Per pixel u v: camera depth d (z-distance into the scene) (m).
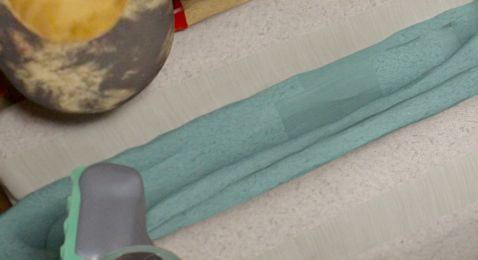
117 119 0.611
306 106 0.613
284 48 0.623
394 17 0.629
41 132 0.607
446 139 0.582
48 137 0.608
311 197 0.575
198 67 0.615
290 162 0.595
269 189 0.594
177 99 0.615
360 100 0.624
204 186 0.603
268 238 0.573
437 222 0.590
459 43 0.637
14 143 0.606
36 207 0.601
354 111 0.615
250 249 0.571
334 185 0.577
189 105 0.618
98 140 0.612
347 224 0.579
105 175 0.248
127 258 0.223
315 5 0.622
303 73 0.616
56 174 0.612
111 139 0.613
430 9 0.631
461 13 0.626
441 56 0.620
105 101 0.440
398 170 0.576
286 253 0.575
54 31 0.412
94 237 0.230
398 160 0.579
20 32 0.407
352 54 0.620
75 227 0.235
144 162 0.606
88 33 0.416
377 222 0.582
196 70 0.615
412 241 0.590
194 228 0.580
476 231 0.604
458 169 0.583
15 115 0.611
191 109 0.619
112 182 0.247
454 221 0.592
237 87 0.623
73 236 0.232
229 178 0.605
